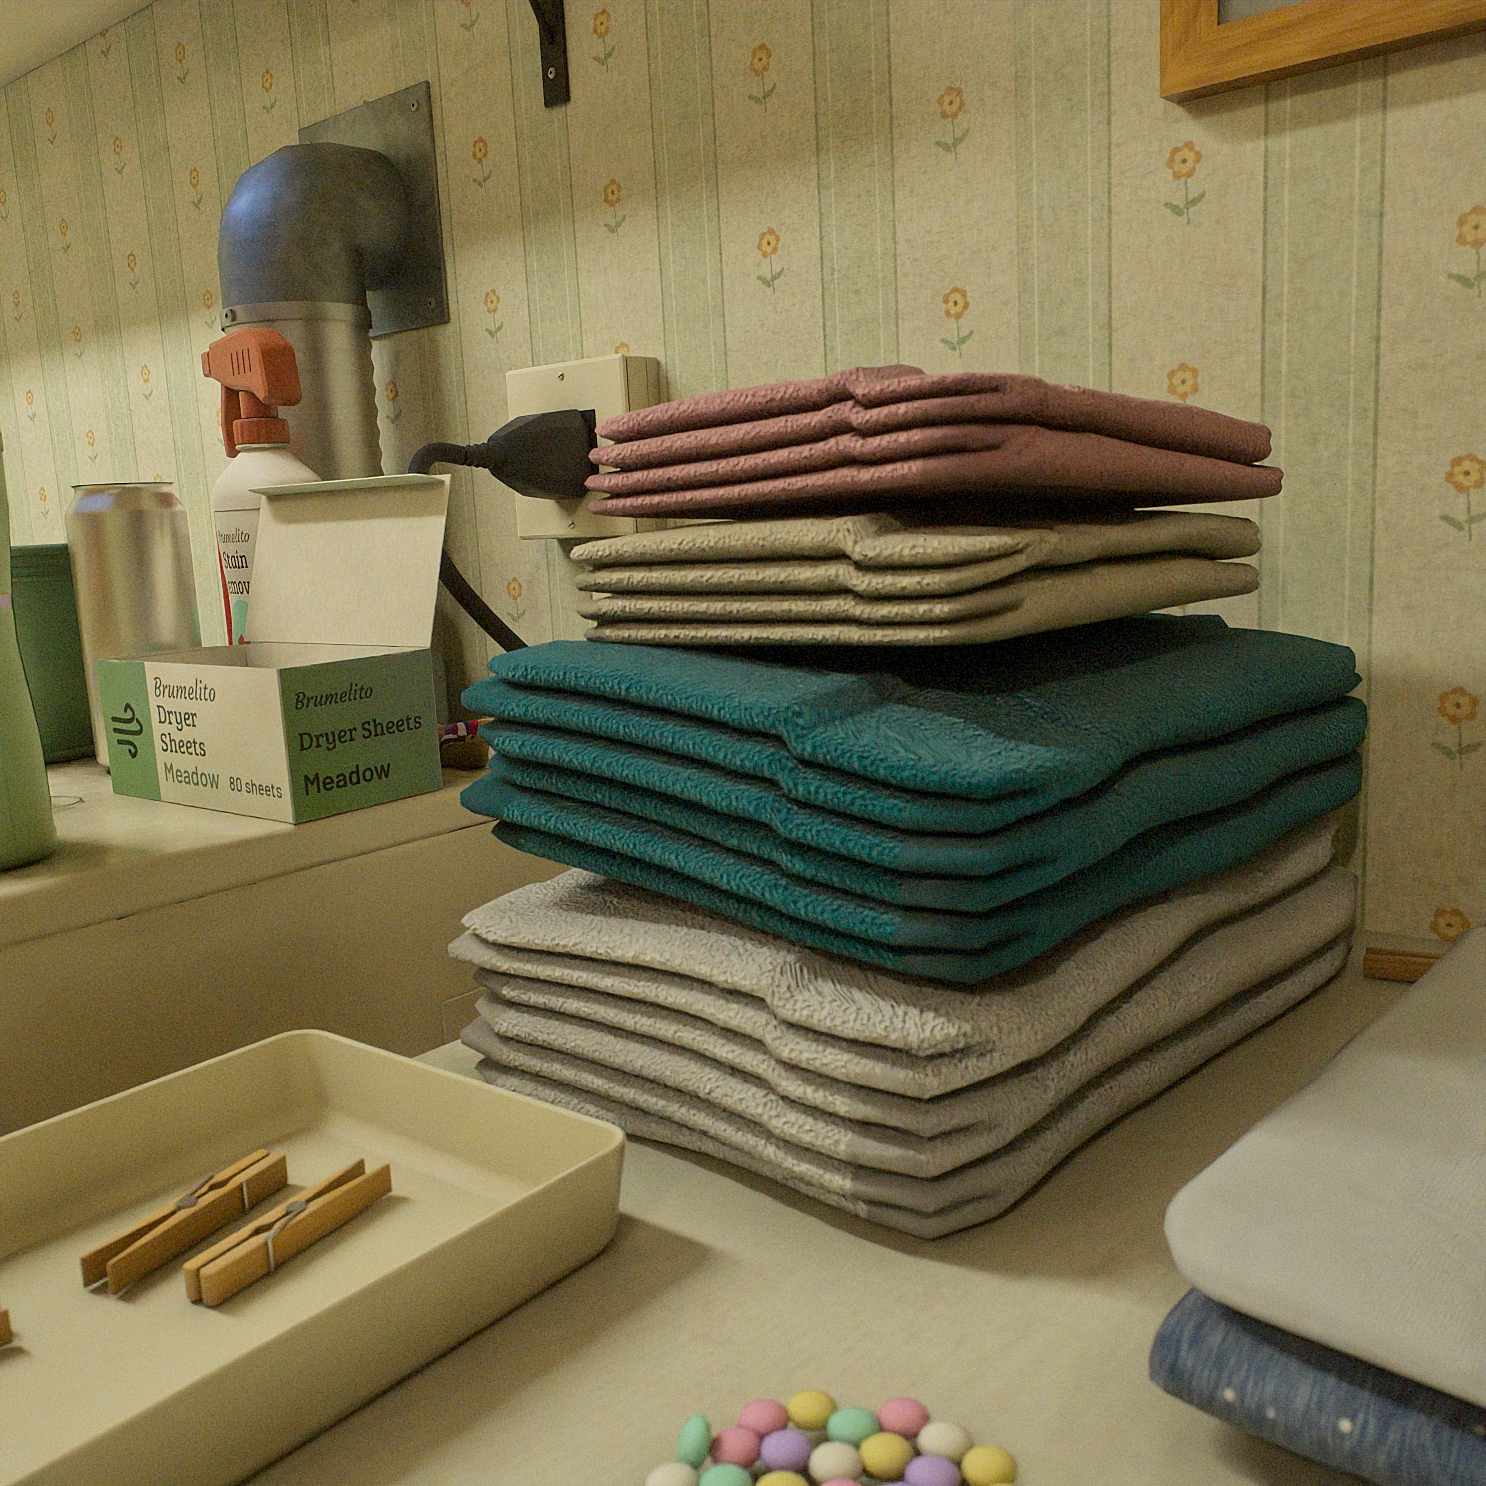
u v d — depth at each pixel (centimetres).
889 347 79.8
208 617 134.2
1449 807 64.3
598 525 92.5
